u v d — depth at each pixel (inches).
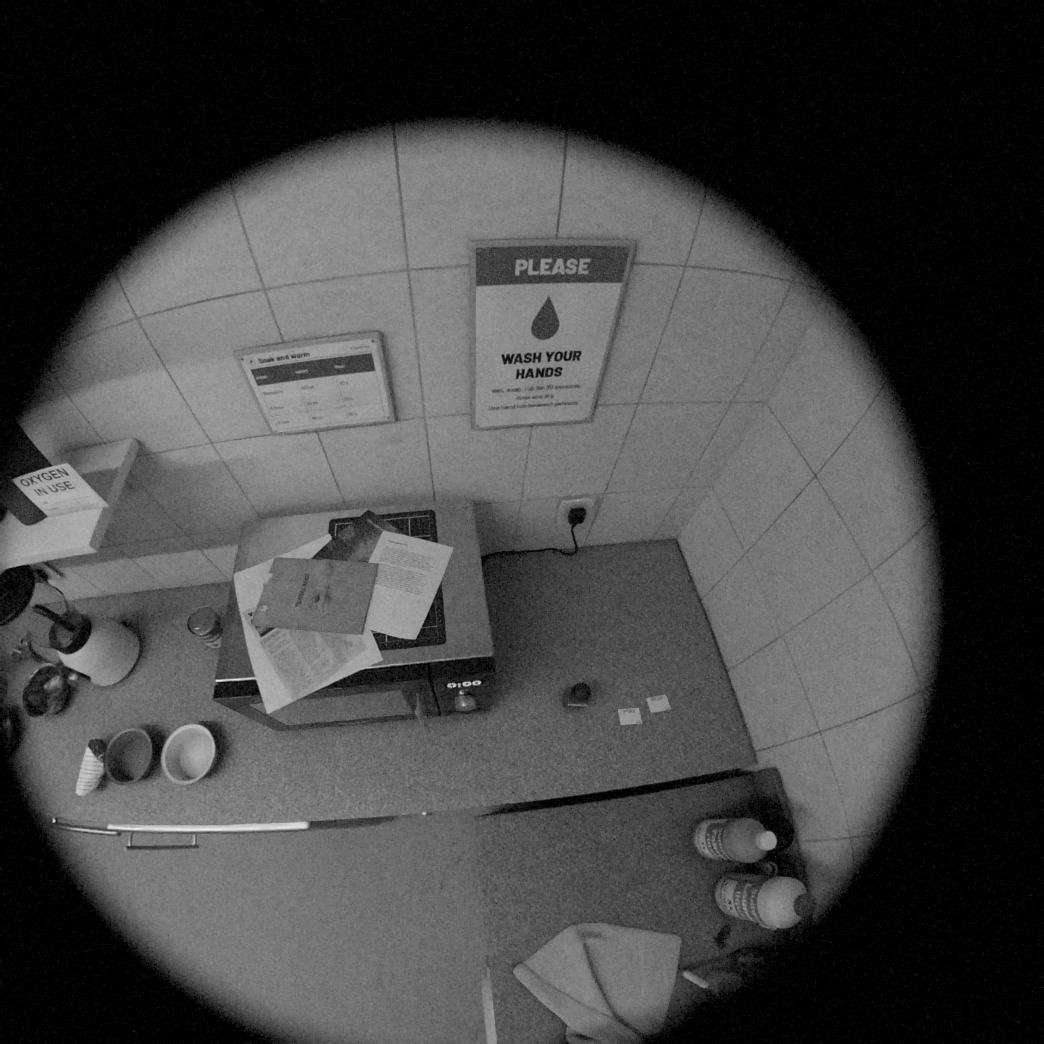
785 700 31.38
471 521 33.38
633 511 41.26
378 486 34.91
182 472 30.92
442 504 34.27
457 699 31.40
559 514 39.65
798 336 24.85
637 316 23.86
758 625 34.21
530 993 27.97
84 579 41.37
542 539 44.05
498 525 41.20
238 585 31.06
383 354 24.39
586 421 30.26
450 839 63.71
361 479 34.01
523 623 41.57
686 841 32.67
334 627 28.96
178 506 34.08
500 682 38.81
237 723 37.47
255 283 20.14
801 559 28.69
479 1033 50.68
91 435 26.43
